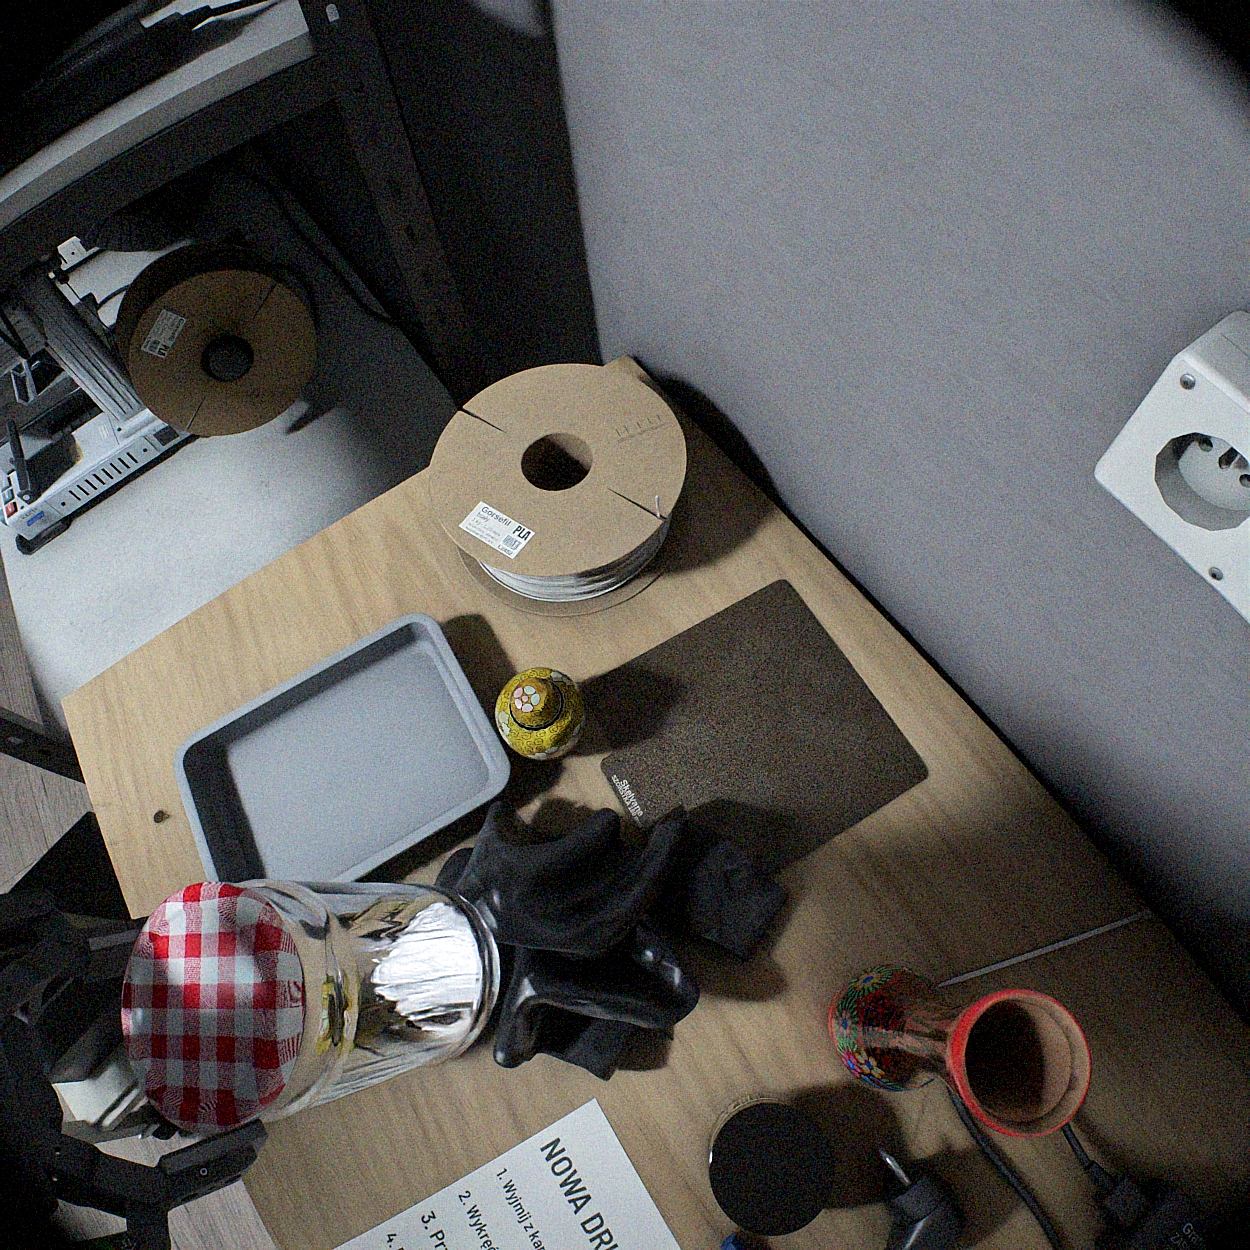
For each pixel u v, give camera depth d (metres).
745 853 0.479
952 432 0.387
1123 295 0.258
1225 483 0.239
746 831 0.485
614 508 0.522
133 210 0.977
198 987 0.232
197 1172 0.207
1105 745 0.419
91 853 0.935
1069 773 0.467
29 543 0.820
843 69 0.302
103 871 0.924
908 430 0.417
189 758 0.505
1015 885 0.460
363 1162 0.414
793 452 0.541
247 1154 0.222
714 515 0.593
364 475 0.826
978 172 0.280
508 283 0.876
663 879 0.411
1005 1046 0.269
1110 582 0.348
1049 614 0.401
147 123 0.364
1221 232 0.212
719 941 0.440
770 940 0.457
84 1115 0.877
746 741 0.511
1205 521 0.244
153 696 0.555
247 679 0.556
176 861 0.498
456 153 0.764
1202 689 0.330
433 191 0.913
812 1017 0.436
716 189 0.434
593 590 0.556
